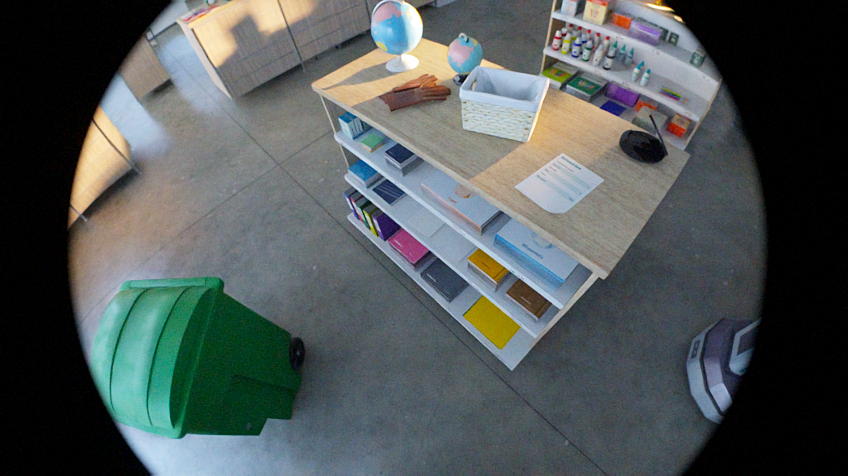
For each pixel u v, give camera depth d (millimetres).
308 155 2455
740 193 1829
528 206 793
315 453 1346
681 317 1474
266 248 2004
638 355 1412
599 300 1584
